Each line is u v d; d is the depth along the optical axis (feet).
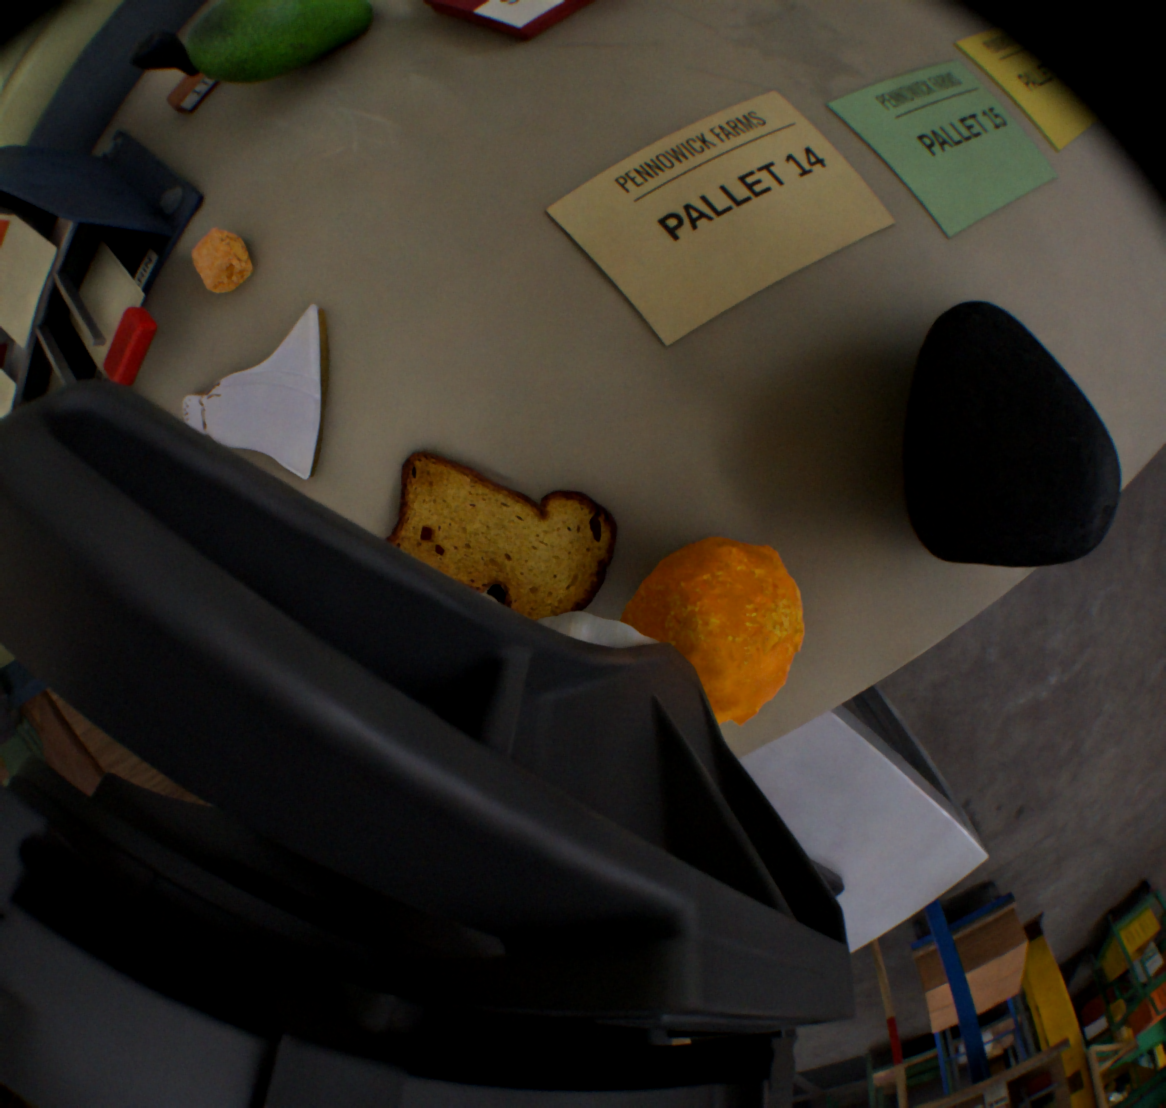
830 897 0.172
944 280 0.304
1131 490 1.465
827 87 0.193
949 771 3.396
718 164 0.334
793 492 0.529
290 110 0.366
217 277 0.502
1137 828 2.444
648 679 0.276
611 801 0.183
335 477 0.696
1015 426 0.229
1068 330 0.225
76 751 1.277
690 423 0.530
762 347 0.455
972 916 3.539
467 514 0.641
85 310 0.401
